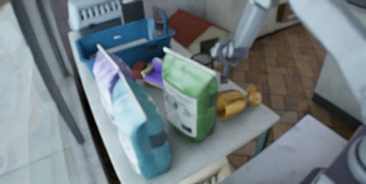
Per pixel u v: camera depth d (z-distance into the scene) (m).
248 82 2.083
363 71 0.282
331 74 1.534
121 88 0.537
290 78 2.088
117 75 0.610
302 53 2.485
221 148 0.664
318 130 0.679
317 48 2.576
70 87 1.700
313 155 0.603
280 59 2.395
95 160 1.114
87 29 1.322
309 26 0.343
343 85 1.464
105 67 0.631
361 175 0.301
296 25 3.222
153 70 0.972
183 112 0.627
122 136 0.514
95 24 1.320
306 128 0.694
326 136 0.653
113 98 0.548
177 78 0.593
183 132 0.682
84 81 1.027
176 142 0.697
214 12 2.528
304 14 0.342
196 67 0.572
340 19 0.288
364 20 1.151
